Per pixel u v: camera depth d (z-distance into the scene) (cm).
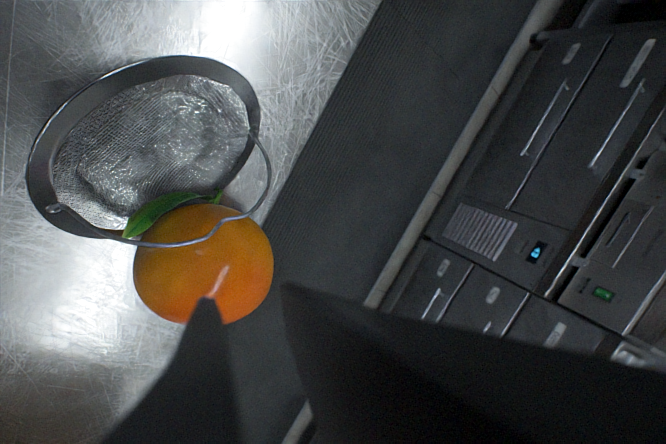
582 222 114.3
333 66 23.2
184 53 18.7
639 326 110.9
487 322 127.3
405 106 136.9
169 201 18.4
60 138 12.2
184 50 18.6
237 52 20.0
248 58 20.4
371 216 150.0
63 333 21.1
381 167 142.7
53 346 21.1
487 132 162.1
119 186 19.6
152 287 16.6
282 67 21.6
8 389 20.7
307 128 24.1
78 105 11.8
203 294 16.6
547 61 142.9
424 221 168.6
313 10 21.2
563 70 136.4
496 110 162.3
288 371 161.1
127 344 23.5
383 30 119.4
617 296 105.9
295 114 23.2
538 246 122.4
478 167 151.5
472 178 152.0
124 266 21.4
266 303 139.6
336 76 23.6
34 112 16.5
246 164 22.9
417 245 171.4
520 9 147.4
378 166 141.4
